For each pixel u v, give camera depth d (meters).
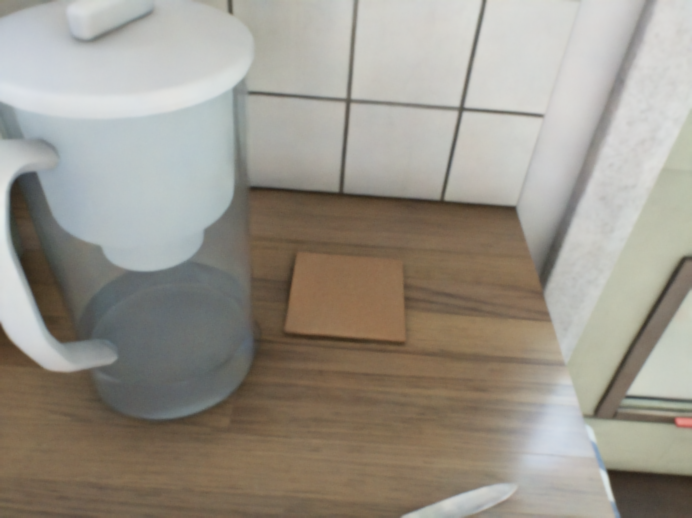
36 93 0.237
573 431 0.407
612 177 0.564
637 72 0.498
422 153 0.569
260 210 0.578
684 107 0.523
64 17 0.283
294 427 0.396
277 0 0.483
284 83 0.529
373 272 0.512
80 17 0.255
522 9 0.480
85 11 0.255
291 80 0.527
